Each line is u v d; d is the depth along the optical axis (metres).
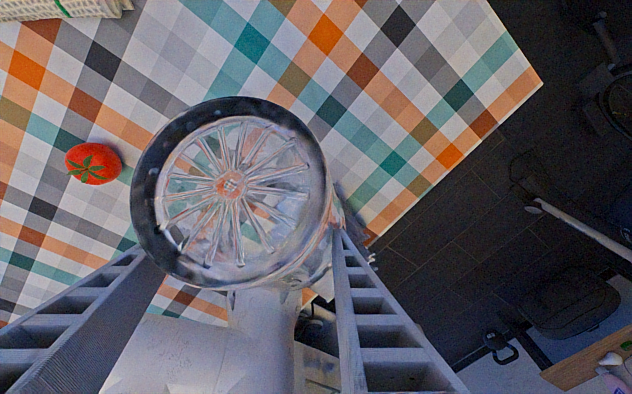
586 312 1.573
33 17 0.277
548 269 1.749
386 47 0.331
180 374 0.317
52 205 0.397
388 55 0.336
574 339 1.739
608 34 0.794
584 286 1.616
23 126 0.341
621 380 1.425
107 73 0.321
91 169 0.333
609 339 1.407
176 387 0.312
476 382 2.039
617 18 0.757
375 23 0.318
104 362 0.065
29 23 0.292
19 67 0.310
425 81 0.355
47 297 0.482
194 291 0.504
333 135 0.380
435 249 1.582
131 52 0.312
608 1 0.736
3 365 0.052
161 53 0.315
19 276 0.454
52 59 0.309
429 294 1.772
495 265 1.690
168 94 0.337
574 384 1.600
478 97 0.371
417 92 0.361
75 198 0.394
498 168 1.349
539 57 1.104
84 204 0.400
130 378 0.298
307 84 0.345
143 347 0.317
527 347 1.675
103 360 0.065
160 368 0.312
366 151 0.396
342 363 0.065
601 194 1.483
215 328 0.381
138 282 0.078
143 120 0.350
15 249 0.428
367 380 0.057
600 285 1.576
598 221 1.579
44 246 0.430
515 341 1.983
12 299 0.477
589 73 0.849
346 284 0.072
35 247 0.429
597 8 0.775
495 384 1.940
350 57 0.334
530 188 1.408
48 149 0.357
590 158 1.359
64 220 0.410
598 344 1.429
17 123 0.339
